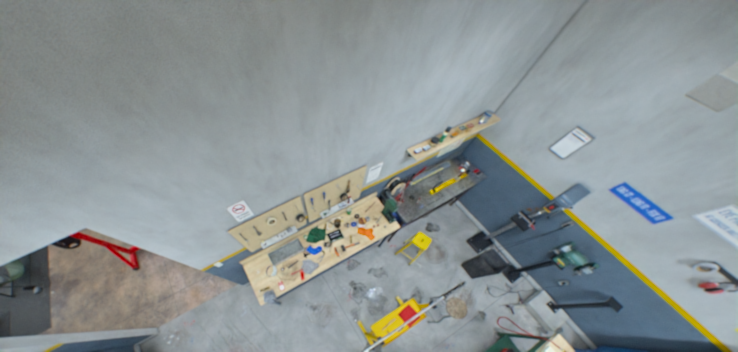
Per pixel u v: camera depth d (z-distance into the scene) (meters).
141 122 0.855
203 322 3.175
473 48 1.487
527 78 2.215
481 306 3.260
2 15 0.503
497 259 3.067
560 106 2.101
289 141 1.369
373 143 1.880
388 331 2.548
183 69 0.785
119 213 1.149
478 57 1.598
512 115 2.505
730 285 1.705
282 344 3.061
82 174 0.895
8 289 3.368
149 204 1.206
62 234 1.069
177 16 0.663
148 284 3.402
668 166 1.703
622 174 1.954
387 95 1.462
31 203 0.879
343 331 3.130
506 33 1.524
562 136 2.201
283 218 2.155
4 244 0.953
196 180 1.244
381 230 2.770
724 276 1.709
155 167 1.046
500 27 1.441
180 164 1.105
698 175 1.598
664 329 2.204
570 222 2.481
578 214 2.407
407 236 3.730
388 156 2.225
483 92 2.091
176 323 3.169
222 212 1.612
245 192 1.561
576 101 1.986
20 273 3.364
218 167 1.250
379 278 3.439
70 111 0.714
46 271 3.491
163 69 0.754
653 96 1.606
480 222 3.704
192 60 0.776
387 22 1.028
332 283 3.409
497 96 2.321
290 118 1.224
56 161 0.808
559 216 2.588
